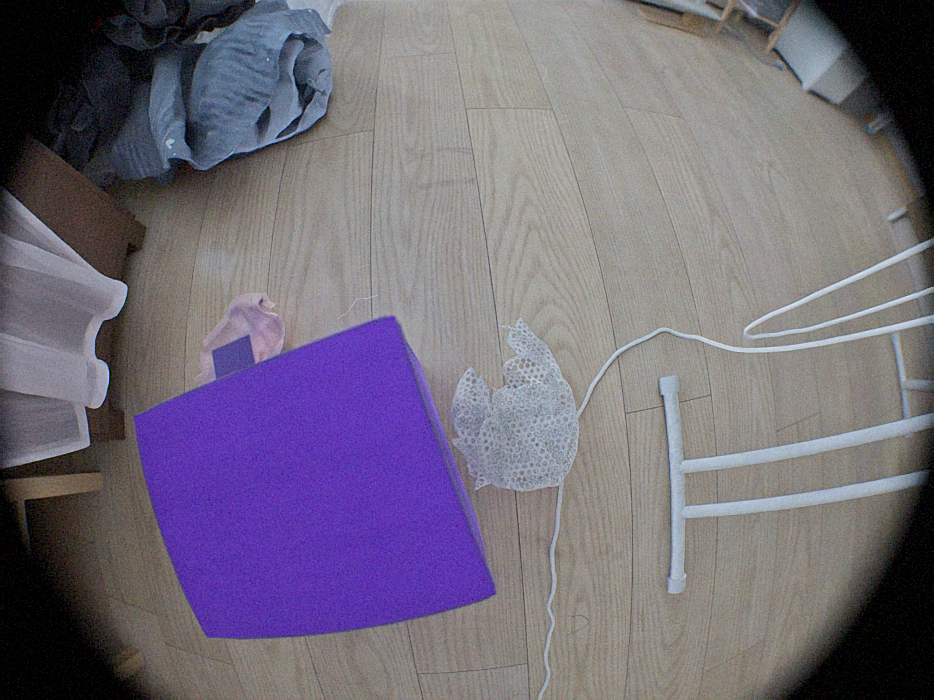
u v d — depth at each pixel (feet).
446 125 2.099
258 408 0.935
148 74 1.405
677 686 1.326
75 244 1.225
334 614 0.807
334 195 1.965
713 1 3.127
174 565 0.797
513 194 1.988
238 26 1.277
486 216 1.950
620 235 1.956
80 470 1.508
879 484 0.779
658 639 1.432
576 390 1.759
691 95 2.344
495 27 2.419
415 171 2.009
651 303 1.871
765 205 2.104
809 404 1.760
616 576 1.543
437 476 0.915
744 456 1.337
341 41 2.352
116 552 1.404
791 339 1.860
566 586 1.534
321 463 0.911
